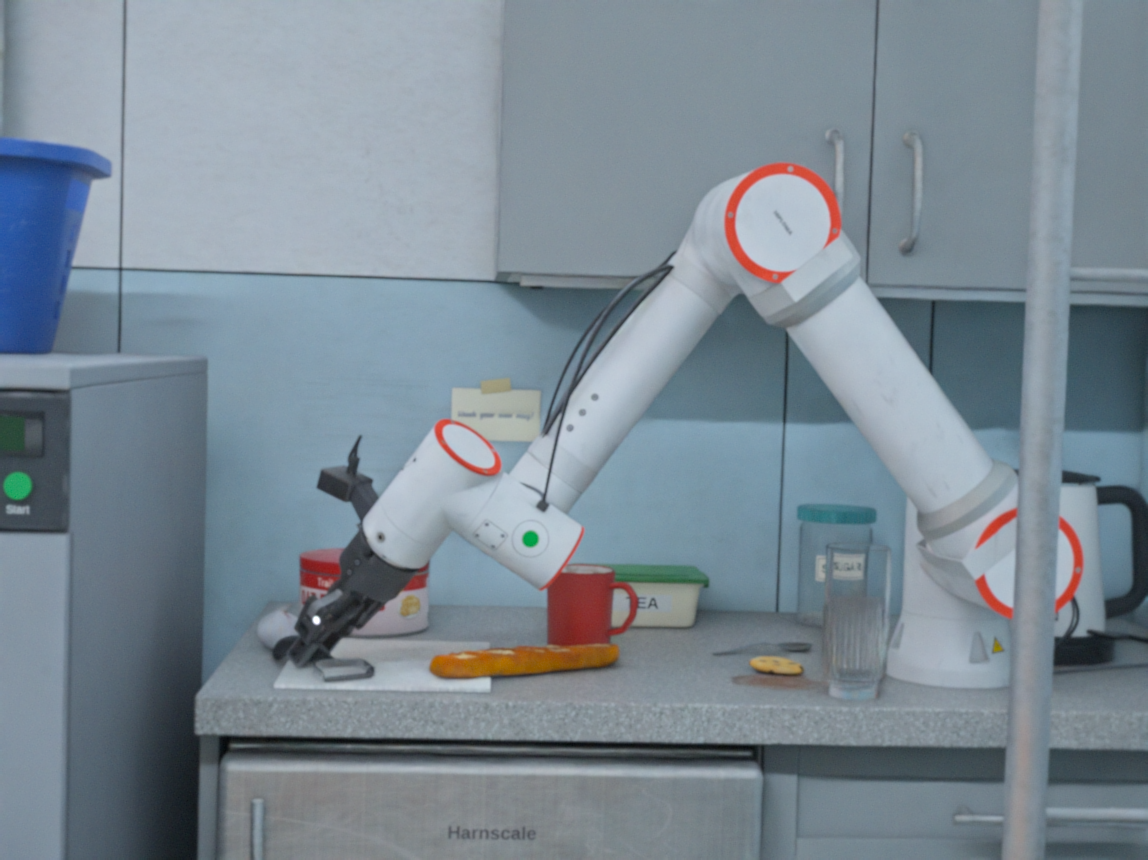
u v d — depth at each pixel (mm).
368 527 1749
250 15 2280
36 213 1793
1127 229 2059
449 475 1695
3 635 1422
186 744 2068
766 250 1674
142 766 1784
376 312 2310
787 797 1784
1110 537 2387
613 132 2016
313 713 1710
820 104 2029
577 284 2073
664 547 2351
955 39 2034
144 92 2277
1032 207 935
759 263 1673
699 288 1830
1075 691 1861
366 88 2294
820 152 2032
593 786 1731
